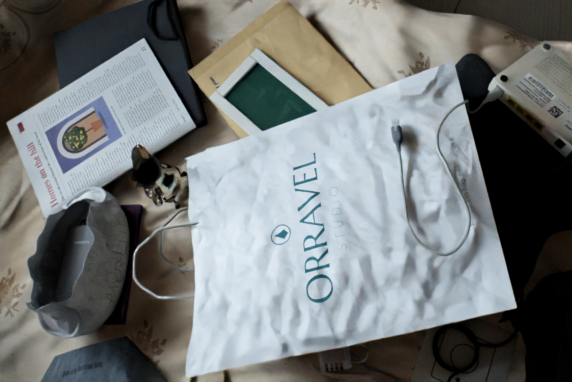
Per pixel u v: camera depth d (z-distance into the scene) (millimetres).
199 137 999
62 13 1145
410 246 702
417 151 739
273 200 781
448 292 681
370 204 727
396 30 948
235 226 798
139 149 883
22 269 946
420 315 675
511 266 787
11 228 985
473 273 684
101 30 1092
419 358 774
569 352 664
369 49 972
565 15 1528
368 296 698
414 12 954
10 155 1056
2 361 880
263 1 1112
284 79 970
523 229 786
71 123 1011
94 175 961
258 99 969
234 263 772
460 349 770
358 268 706
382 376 766
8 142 1069
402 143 748
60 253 923
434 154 731
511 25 1544
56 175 974
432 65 936
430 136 742
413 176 722
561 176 815
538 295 742
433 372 763
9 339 894
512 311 749
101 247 848
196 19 1122
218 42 1087
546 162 825
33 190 1012
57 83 1112
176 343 845
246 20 1098
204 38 1097
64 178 970
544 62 863
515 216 808
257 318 727
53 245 913
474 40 924
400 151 733
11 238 976
